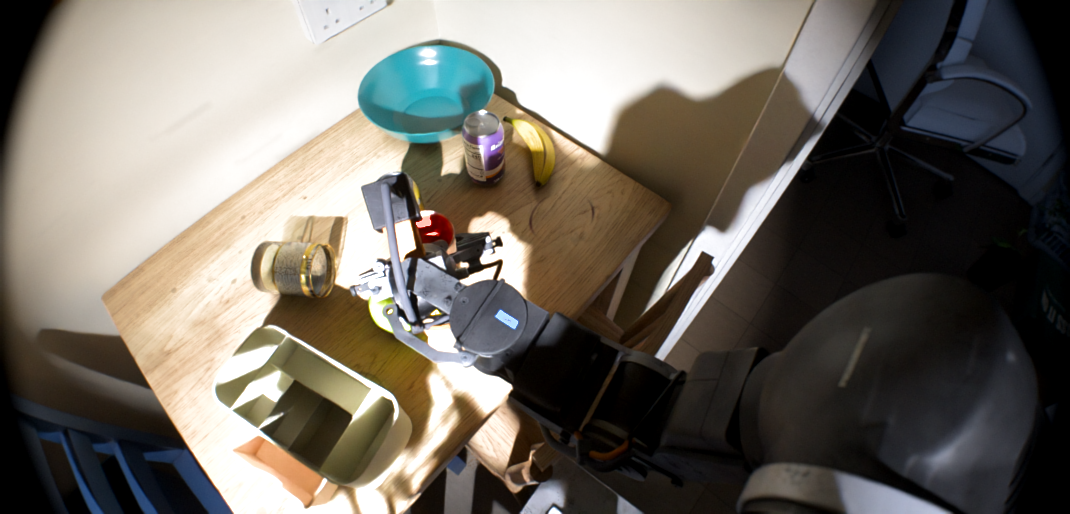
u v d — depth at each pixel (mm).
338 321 663
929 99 1345
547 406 354
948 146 1383
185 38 592
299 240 733
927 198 1772
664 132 735
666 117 712
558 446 367
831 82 498
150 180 664
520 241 739
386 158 826
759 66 559
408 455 572
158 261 708
